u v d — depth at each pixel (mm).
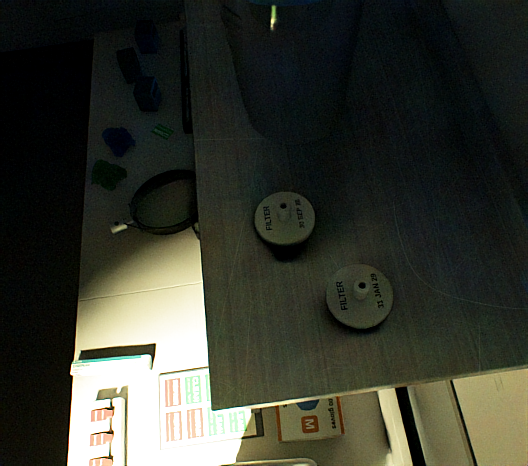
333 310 372
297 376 371
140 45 1398
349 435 920
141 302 1071
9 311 2056
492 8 398
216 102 504
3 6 2409
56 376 1915
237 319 395
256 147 474
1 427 1840
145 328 1043
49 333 1999
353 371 370
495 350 371
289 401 370
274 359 378
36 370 1932
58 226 2234
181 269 1102
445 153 456
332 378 369
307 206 415
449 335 378
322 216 434
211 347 386
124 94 1361
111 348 1028
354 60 518
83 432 954
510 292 391
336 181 450
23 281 2116
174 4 2523
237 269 416
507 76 390
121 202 1196
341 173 454
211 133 486
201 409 954
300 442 920
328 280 406
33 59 2707
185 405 960
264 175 458
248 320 394
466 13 445
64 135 2482
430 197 436
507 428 486
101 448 913
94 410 943
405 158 457
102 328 1050
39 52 2671
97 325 1054
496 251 408
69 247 2179
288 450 915
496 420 511
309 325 389
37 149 2452
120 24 2587
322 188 447
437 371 366
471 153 450
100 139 1292
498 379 491
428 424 778
